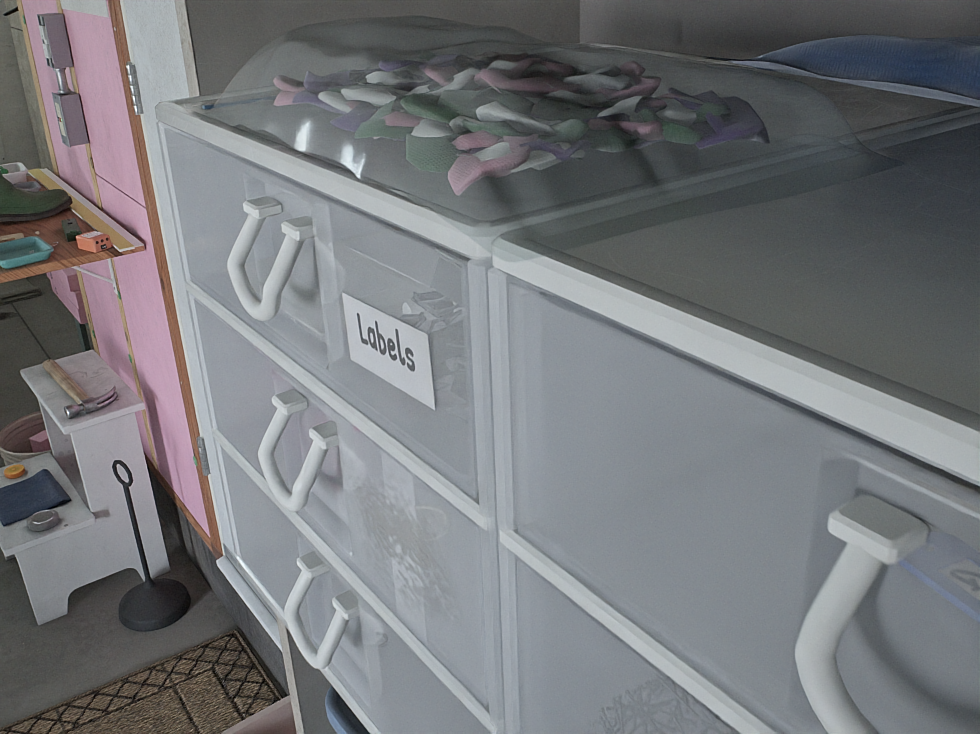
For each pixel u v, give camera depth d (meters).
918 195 0.298
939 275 0.234
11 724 1.971
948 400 0.176
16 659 2.163
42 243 1.915
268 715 1.106
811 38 0.542
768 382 0.197
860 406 0.179
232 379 0.517
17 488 2.351
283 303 0.443
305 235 0.377
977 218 0.275
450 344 0.341
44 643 2.210
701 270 0.243
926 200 0.292
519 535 0.305
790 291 0.228
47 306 4.197
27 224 2.112
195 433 2.058
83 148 2.203
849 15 0.518
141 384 2.388
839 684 0.187
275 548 0.541
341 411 0.395
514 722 0.345
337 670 0.509
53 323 4.013
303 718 0.767
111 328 2.508
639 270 0.245
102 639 2.218
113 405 2.213
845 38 0.306
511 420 0.291
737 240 0.264
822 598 0.188
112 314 2.447
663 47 0.637
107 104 1.917
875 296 0.223
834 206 0.290
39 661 2.155
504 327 0.277
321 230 0.375
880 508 0.190
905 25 0.493
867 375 0.183
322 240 0.367
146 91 1.665
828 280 0.234
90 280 2.567
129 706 2.013
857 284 0.231
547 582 0.319
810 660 0.186
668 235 0.270
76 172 2.338
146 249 1.972
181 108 0.476
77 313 2.797
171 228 1.770
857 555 0.185
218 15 0.544
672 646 0.253
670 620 0.251
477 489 0.323
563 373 0.288
